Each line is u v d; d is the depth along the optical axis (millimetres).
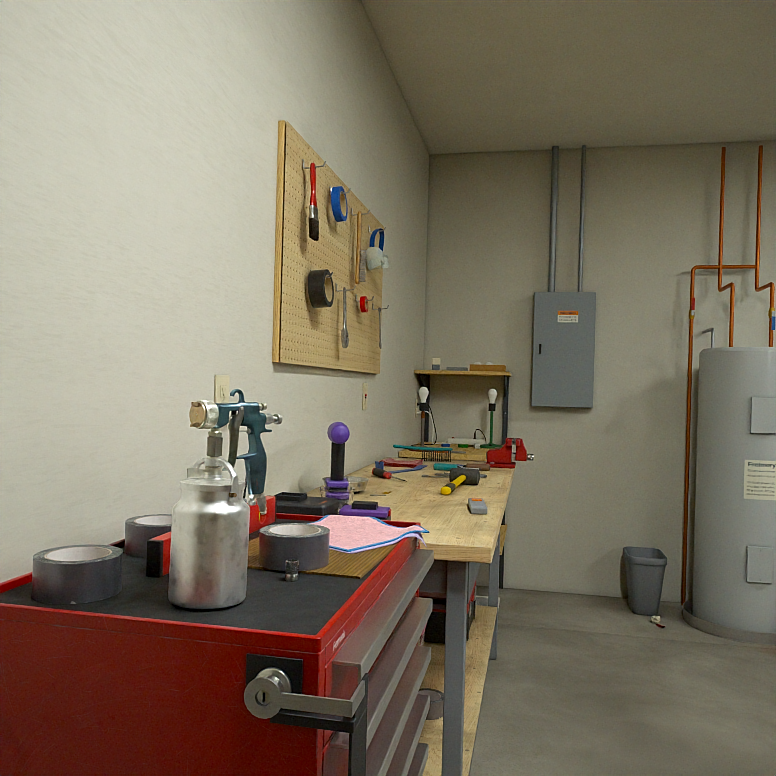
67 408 1091
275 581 998
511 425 4442
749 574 3595
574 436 4363
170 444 1404
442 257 4535
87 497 1146
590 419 4344
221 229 1603
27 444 1007
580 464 4355
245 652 767
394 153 3468
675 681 3059
